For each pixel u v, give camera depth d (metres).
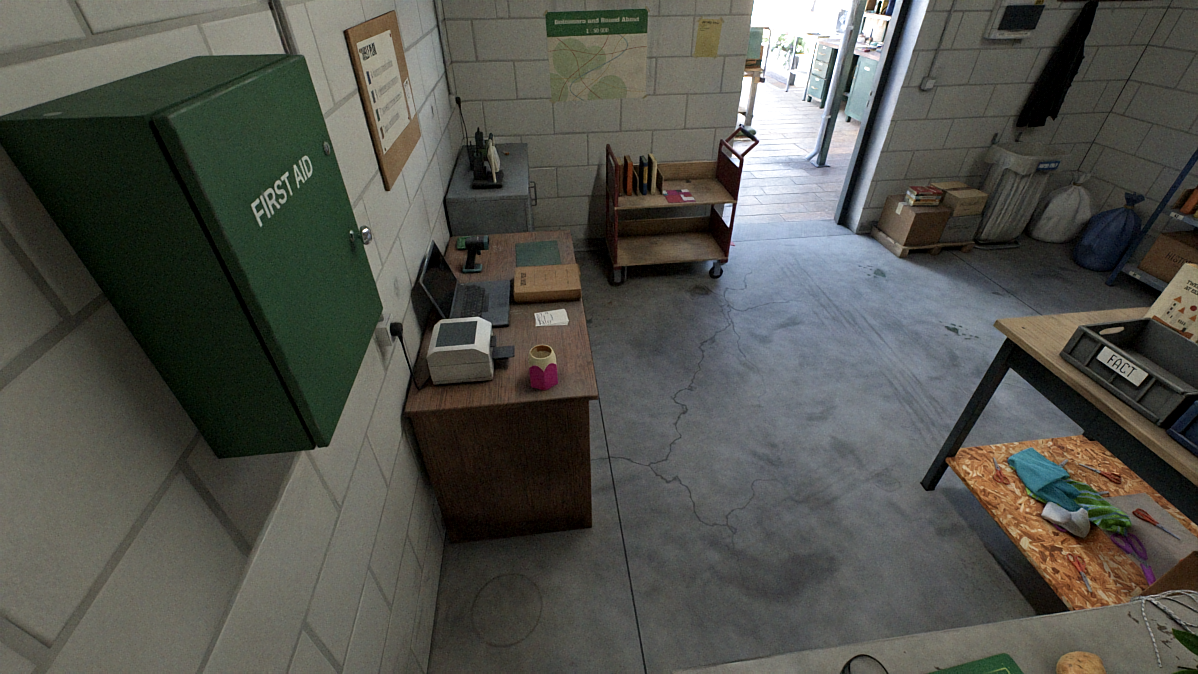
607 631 1.727
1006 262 3.779
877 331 3.094
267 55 0.733
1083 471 1.987
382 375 1.424
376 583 1.268
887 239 3.944
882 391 2.670
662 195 3.305
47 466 0.479
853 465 2.284
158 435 0.614
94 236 0.514
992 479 1.958
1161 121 3.509
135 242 0.523
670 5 3.050
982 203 3.712
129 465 0.569
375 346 1.391
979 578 1.869
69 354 0.510
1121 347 1.582
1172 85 3.434
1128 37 3.508
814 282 3.559
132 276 0.543
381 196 1.538
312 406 0.689
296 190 0.691
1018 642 0.882
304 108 0.734
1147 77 3.570
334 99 1.234
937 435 2.424
